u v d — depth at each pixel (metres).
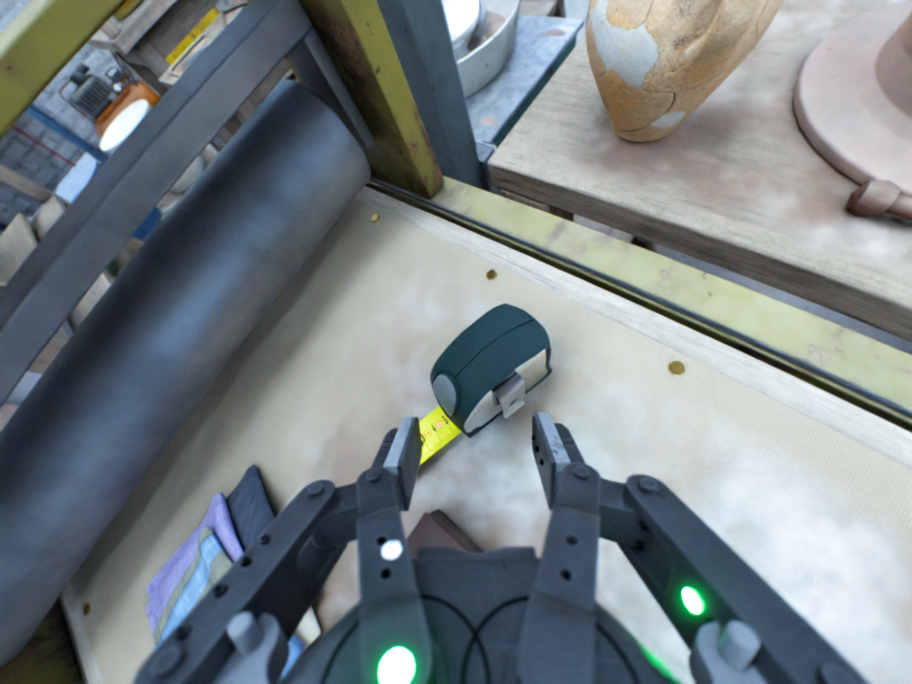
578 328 0.216
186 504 0.270
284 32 0.185
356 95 0.235
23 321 0.160
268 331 0.304
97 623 0.261
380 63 0.202
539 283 0.237
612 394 0.197
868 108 0.225
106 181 0.169
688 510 0.083
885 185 0.198
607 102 0.264
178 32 1.112
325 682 0.055
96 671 0.249
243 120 0.998
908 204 0.196
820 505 0.152
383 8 0.297
